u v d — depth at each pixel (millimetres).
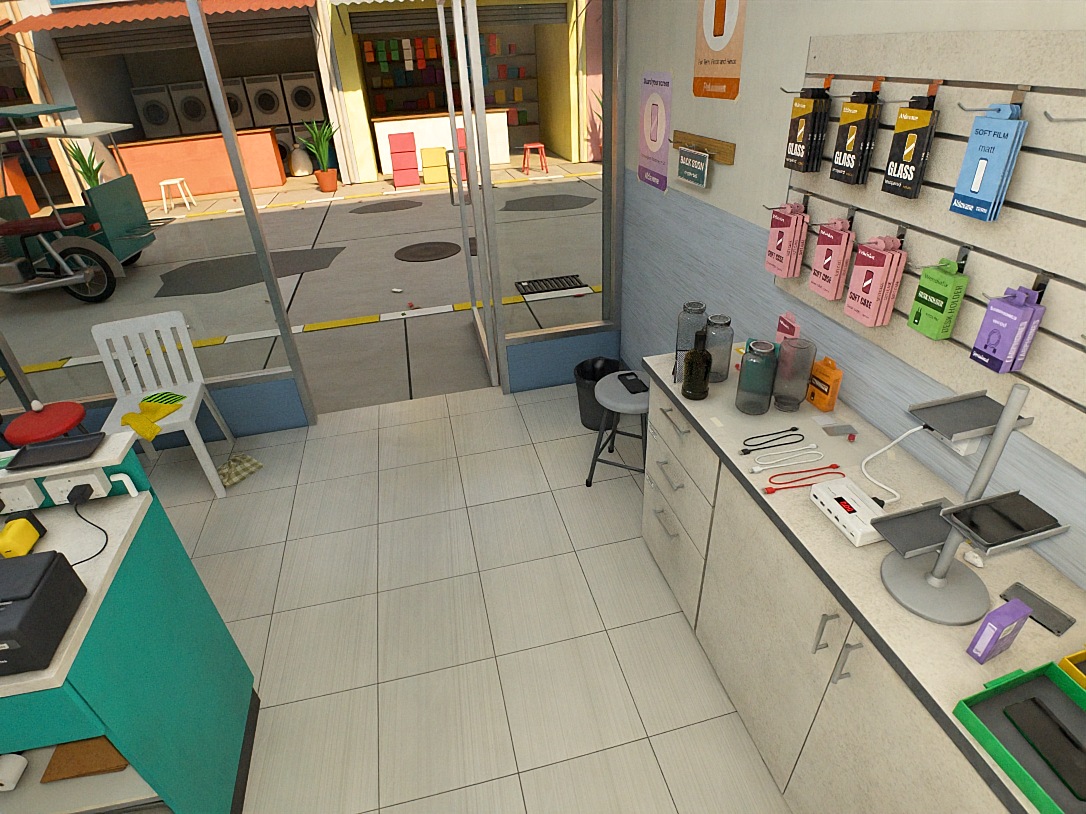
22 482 1285
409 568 2338
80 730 1036
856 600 1051
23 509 1303
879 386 1492
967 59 1074
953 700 874
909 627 994
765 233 1877
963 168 1086
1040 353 1040
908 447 1427
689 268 2456
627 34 2652
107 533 1265
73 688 1001
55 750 1319
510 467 2885
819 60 1468
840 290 1516
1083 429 983
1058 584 1049
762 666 1493
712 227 2207
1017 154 1000
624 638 2014
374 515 2621
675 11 2182
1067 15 899
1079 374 976
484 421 3257
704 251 2301
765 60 1712
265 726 1781
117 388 2766
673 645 1979
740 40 1814
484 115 2698
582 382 2975
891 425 1472
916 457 1406
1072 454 1009
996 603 1023
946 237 1213
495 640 2030
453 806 1567
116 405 2712
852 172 1359
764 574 1412
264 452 3089
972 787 855
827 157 1526
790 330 1689
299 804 1580
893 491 1290
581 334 3420
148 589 1314
